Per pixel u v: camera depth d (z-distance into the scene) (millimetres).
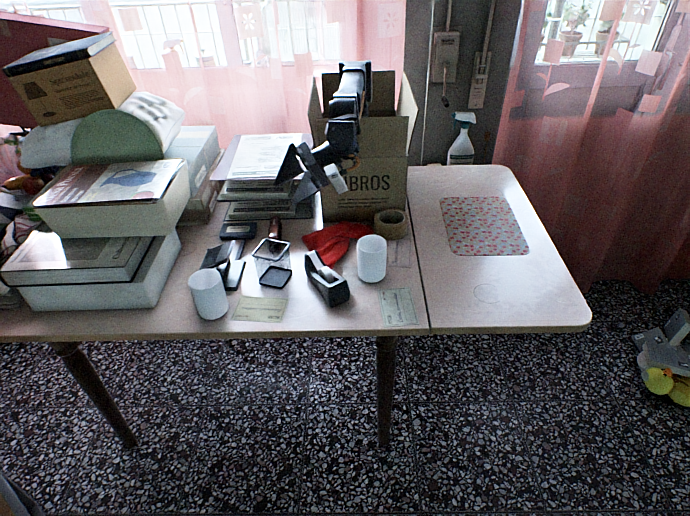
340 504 1465
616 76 1733
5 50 1308
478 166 1653
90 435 1683
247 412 1736
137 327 1089
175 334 1074
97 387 1403
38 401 1805
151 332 1075
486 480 1508
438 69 1651
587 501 1447
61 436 1683
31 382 1877
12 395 1831
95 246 1111
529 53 1681
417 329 1058
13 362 1962
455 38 1583
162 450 1628
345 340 1996
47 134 1232
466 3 1556
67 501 1500
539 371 1836
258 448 1622
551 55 1523
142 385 1847
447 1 1553
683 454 1553
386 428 1533
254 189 1391
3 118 1441
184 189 1217
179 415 1735
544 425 1653
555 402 1725
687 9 1363
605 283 2220
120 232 1126
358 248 1126
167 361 1938
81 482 1548
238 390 1814
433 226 1370
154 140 1207
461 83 1732
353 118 1001
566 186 1782
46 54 1162
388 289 1161
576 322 1058
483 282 1172
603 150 1744
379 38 1446
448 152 1853
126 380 1869
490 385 1793
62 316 1126
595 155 1777
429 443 1615
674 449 1568
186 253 1307
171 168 1150
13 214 1307
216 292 1049
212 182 1464
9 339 1090
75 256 1083
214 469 1568
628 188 1760
